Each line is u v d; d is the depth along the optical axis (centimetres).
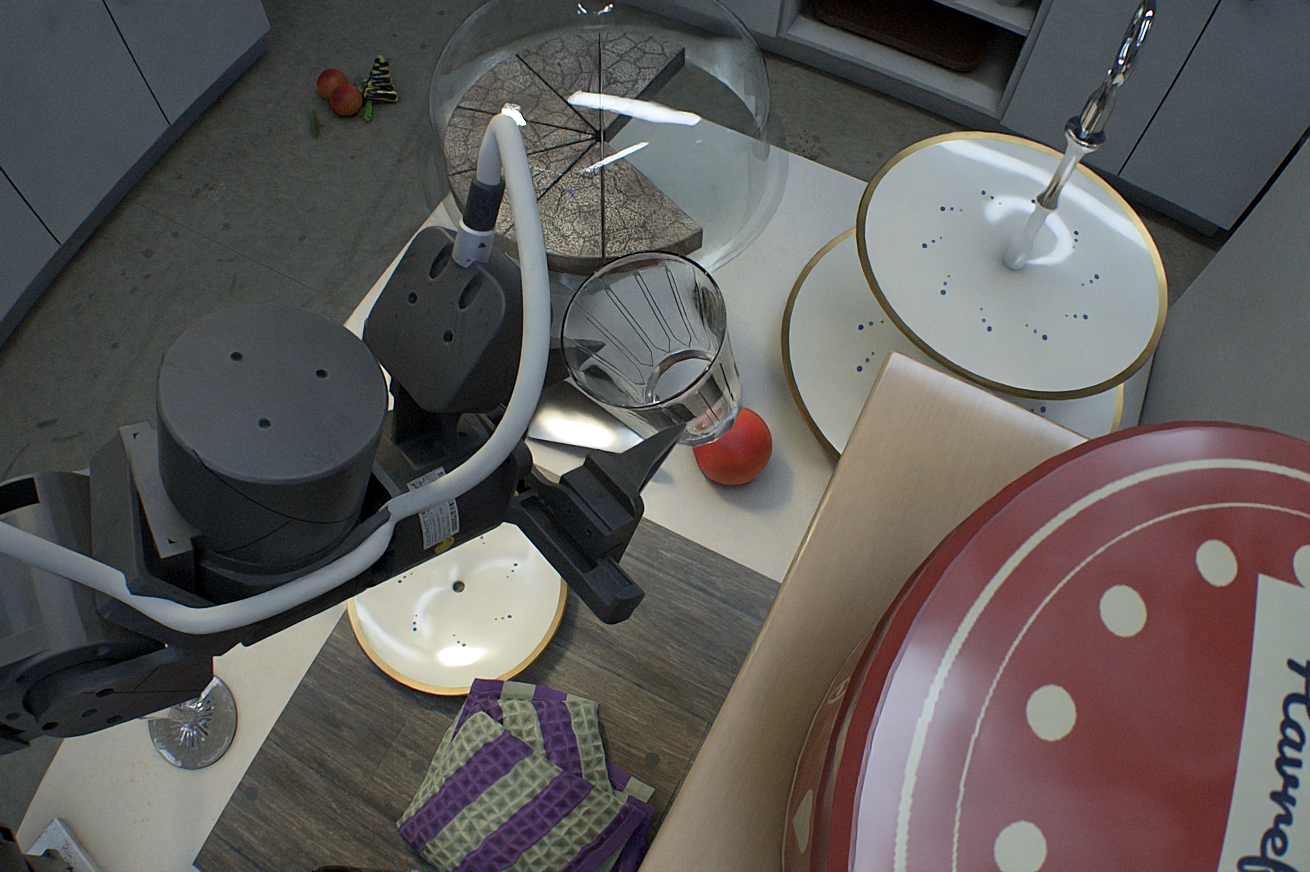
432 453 29.3
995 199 55.3
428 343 26.0
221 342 21.7
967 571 15.5
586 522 30.7
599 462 31.5
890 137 199.9
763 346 68.5
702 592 59.5
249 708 55.1
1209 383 54.2
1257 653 14.7
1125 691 14.5
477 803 48.7
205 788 52.4
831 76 209.1
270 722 54.8
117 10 156.3
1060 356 49.8
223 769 53.1
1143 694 14.4
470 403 26.5
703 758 21.2
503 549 60.2
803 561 23.6
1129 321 50.7
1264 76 142.7
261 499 20.3
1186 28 144.8
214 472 19.6
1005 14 170.6
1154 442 16.7
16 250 159.5
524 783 49.3
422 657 56.4
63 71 150.7
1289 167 51.7
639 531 61.5
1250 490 16.2
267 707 55.2
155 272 180.7
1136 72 159.3
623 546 32.3
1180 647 14.8
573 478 31.4
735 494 62.9
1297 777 13.5
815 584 23.3
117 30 159.2
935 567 15.7
